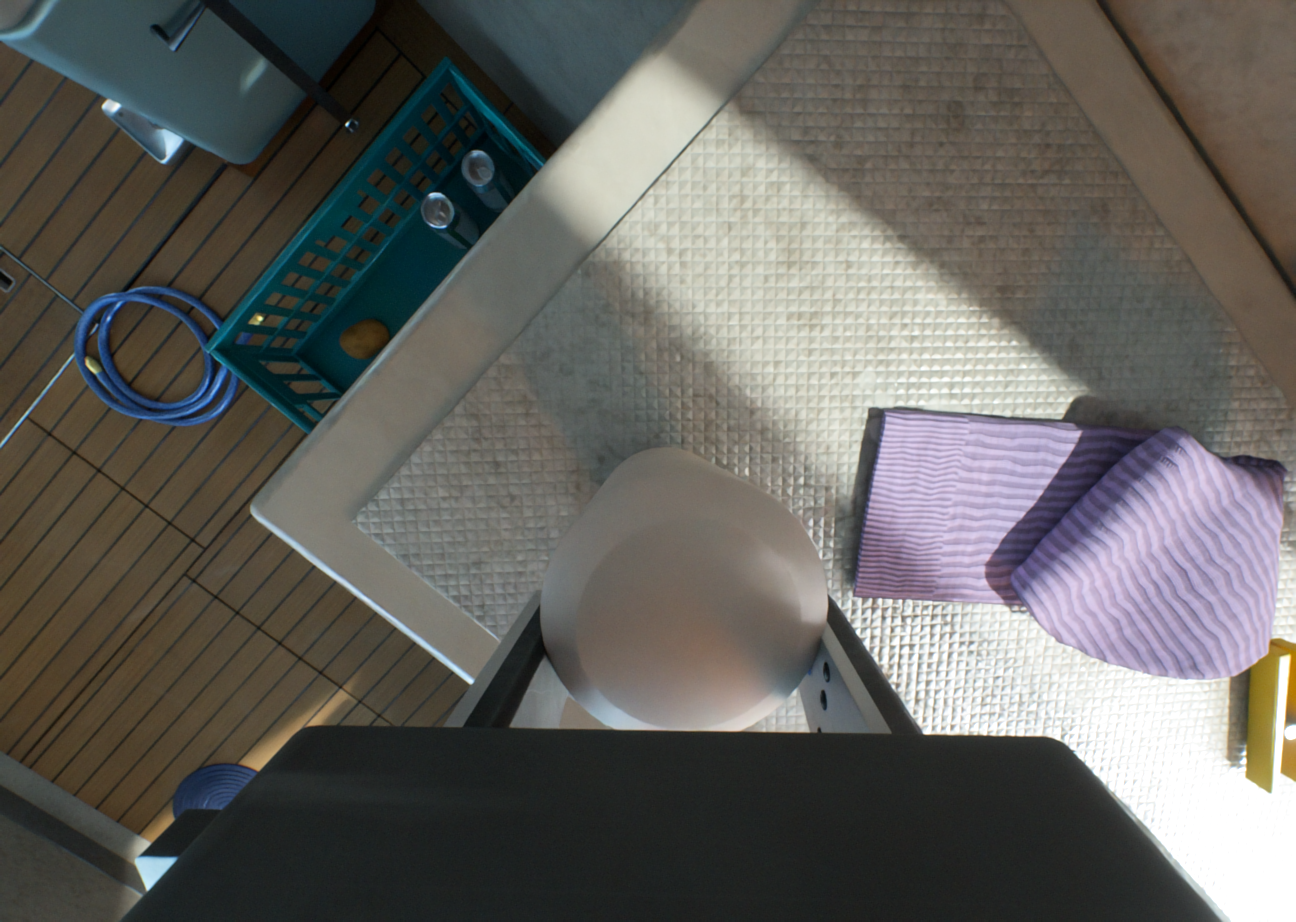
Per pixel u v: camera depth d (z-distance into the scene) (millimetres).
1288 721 230
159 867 59
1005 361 201
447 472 194
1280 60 164
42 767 1179
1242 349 207
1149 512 189
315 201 1001
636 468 116
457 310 185
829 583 213
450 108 987
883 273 191
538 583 205
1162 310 201
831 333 194
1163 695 235
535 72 747
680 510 91
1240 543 192
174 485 1082
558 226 182
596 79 597
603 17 472
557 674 100
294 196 997
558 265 185
